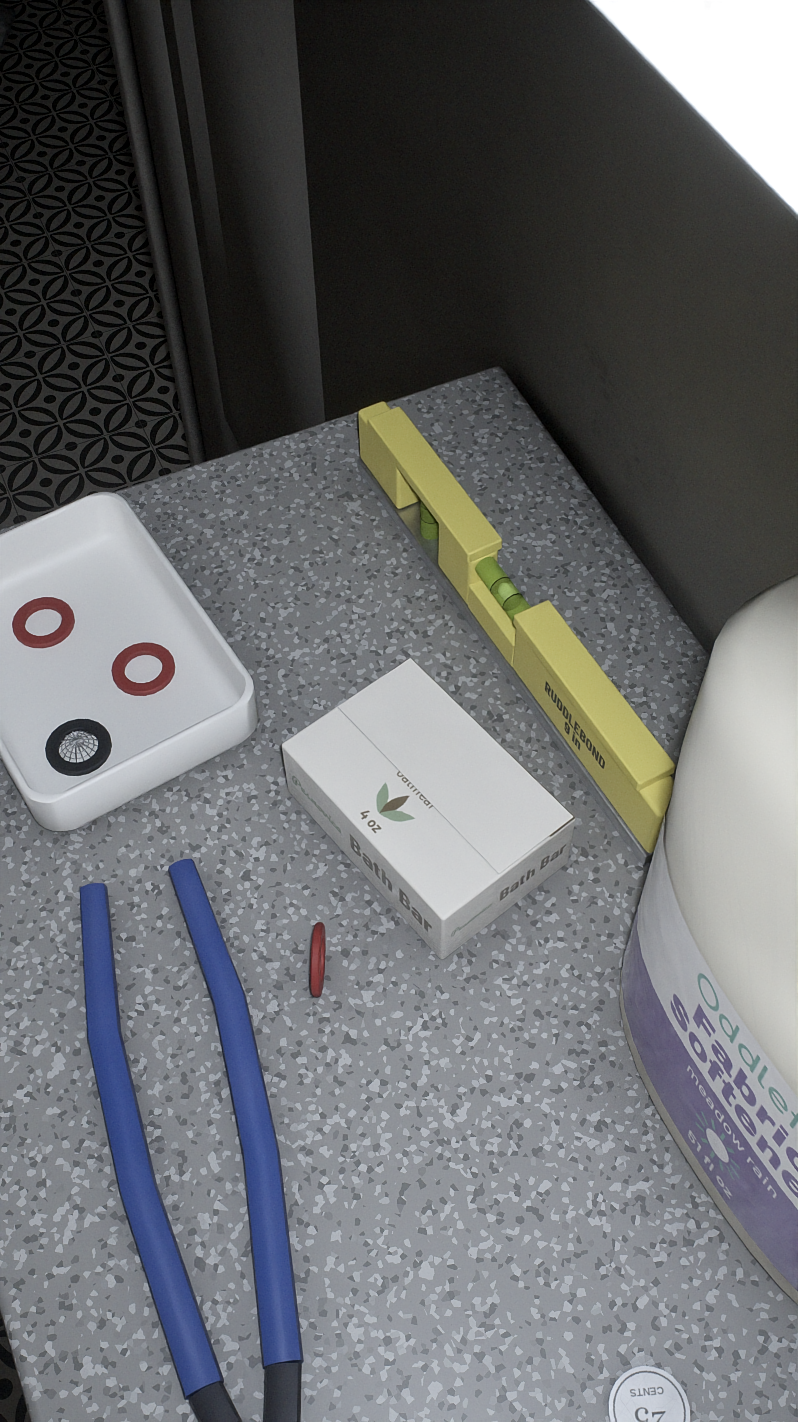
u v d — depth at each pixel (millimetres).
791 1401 425
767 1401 425
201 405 1521
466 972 503
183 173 1200
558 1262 447
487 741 516
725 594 562
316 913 516
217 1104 477
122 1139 460
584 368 608
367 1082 481
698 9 92
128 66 1215
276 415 1199
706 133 461
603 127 521
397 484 603
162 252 1375
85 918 506
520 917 515
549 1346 434
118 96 2342
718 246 478
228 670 559
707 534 558
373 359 886
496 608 566
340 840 524
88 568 605
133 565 605
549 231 593
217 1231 454
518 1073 482
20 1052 488
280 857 529
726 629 342
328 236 882
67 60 2402
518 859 489
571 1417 423
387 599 598
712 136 458
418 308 776
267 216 999
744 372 491
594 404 612
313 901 519
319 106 810
